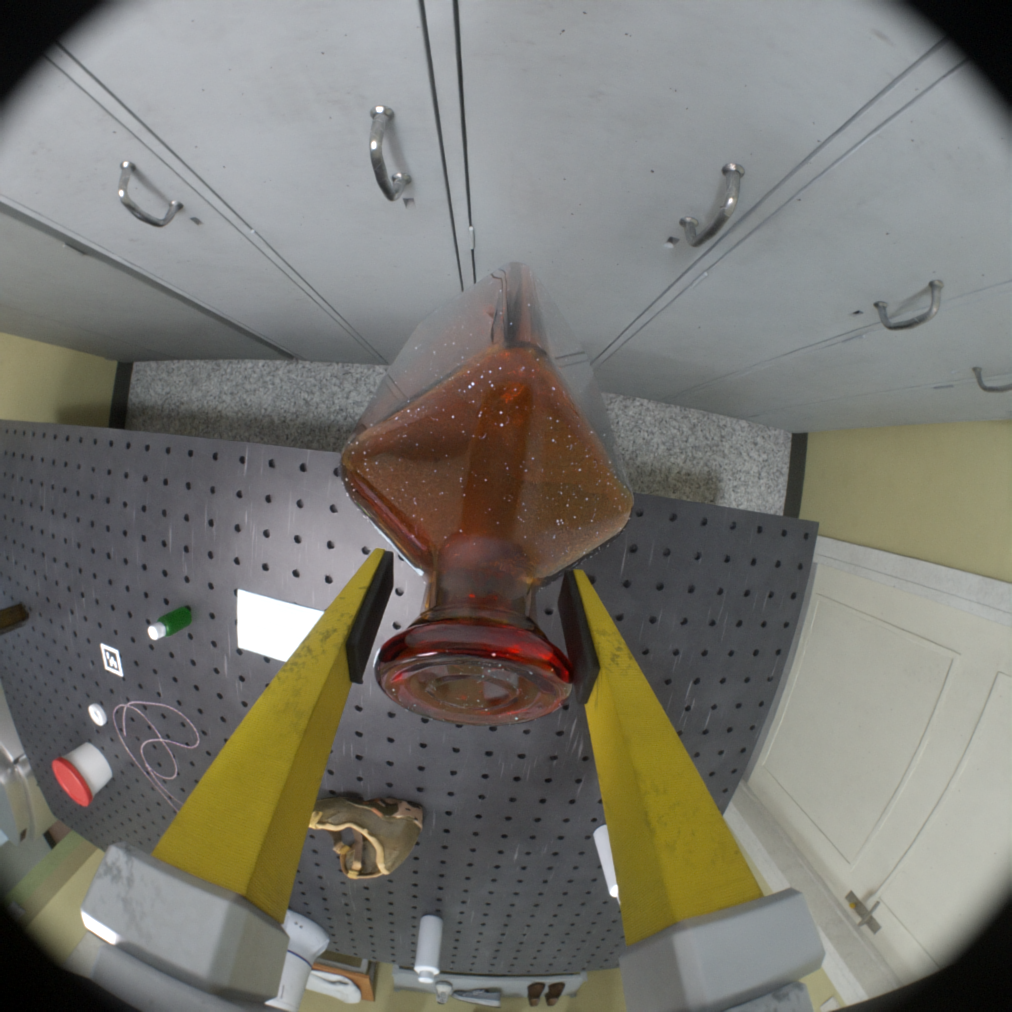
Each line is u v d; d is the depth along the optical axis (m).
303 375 1.366
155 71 0.130
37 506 0.523
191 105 0.183
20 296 0.436
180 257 0.473
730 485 1.453
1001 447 0.527
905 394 0.626
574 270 0.529
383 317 0.816
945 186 0.147
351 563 0.556
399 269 0.577
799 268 0.373
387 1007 1.183
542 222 0.416
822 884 0.778
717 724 0.600
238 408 1.365
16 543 0.525
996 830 0.311
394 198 0.329
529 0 0.130
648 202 0.340
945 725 0.624
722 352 0.739
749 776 1.445
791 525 0.575
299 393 1.371
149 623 0.557
